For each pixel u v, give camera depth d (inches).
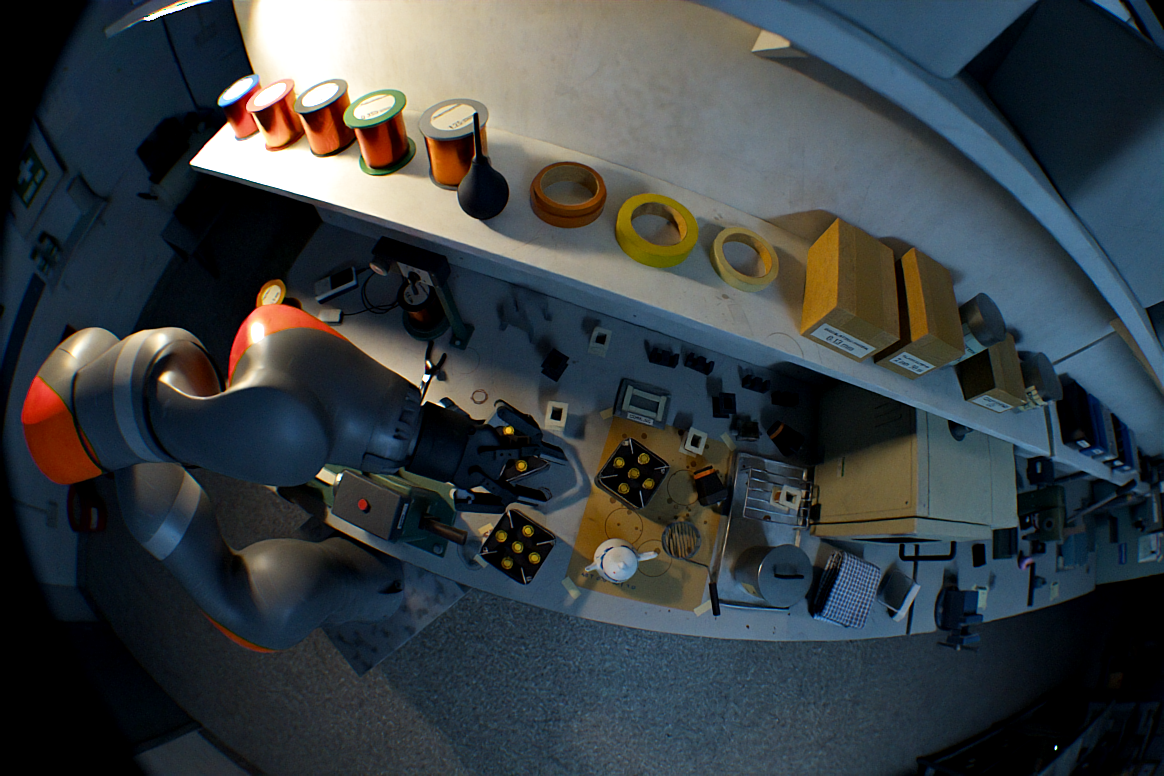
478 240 17.17
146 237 32.66
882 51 5.96
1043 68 7.57
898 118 15.46
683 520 32.06
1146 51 3.41
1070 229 7.34
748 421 36.69
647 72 16.49
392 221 16.14
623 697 49.32
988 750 46.60
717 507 33.41
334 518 22.73
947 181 17.49
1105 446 26.30
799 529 33.39
